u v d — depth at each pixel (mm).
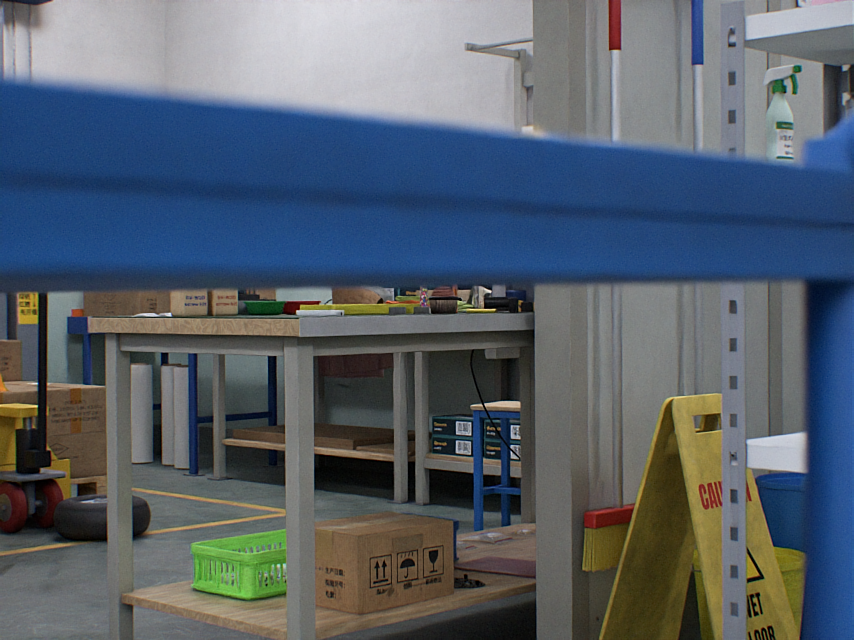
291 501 2858
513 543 3900
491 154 382
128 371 3283
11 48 7541
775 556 3106
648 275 431
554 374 3219
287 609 2871
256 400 7706
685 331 3493
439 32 6763
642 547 3099
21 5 7580
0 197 284
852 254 513
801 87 3852
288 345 2857
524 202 391
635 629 3168
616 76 3215
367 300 3381
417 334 3081
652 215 433
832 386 525
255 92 7674
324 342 2900
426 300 3245
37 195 290
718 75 3584
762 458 1970
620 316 3225
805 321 535
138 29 8080
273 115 331
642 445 3376
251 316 3040
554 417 3220
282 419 7565
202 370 8019
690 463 2987
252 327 2900
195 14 8014
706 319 3553
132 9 8052
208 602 3170
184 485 6632
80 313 7763
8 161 285
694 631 3524
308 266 339
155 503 6054
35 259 289
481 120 6593
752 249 468
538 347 3249
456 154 373
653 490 3070
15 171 286
